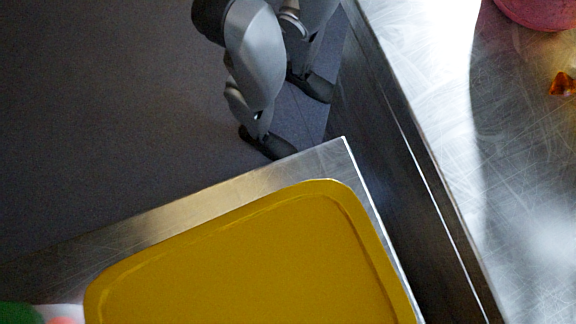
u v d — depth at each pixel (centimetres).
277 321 23.4
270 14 63.4
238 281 23.9
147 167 125.7
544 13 34.8
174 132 128.7
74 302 31.3
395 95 38.0
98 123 128.8
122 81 132.6
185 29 137.9
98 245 32.5
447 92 36.7
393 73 37.1
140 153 126.7
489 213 34.1
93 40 136.1
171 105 130.9
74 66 133.5
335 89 58.4
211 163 126.6
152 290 23.6
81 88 131.6
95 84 132.1
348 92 52.6
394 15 38.6
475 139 35.7
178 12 139.5
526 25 37.0
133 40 136.4
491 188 34.6
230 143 128.3
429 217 40.7
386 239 33.4
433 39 38.0
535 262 33.1
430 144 35.5
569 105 36.8
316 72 135.1
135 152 126.8
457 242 36.1
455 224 35.2
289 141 129.0
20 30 136.6
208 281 23.9
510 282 32.7
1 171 123.9
